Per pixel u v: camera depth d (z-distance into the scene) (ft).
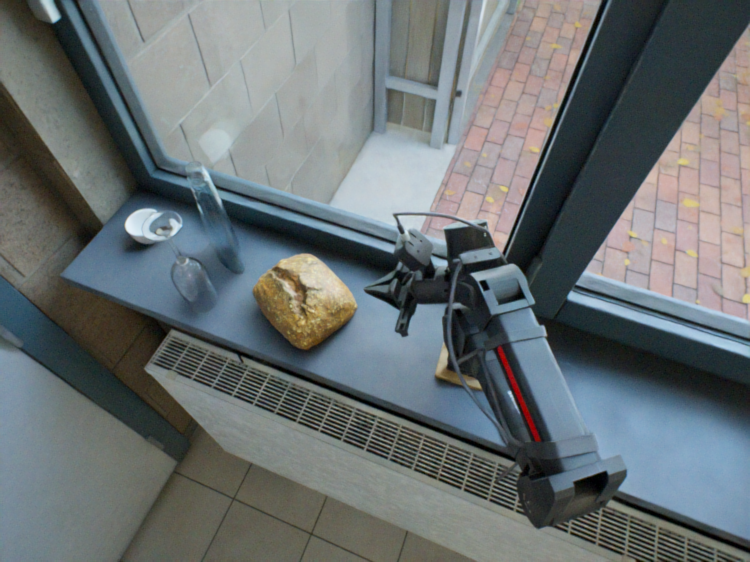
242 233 3.182
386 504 4.140
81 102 2.762
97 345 3.849
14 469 3.380
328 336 2.769
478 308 1.999
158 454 5.213
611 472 1.627
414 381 2.623
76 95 2.717
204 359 3.430
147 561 5.165
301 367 2.661
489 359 2.163
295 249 3.114
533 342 1.848
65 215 3.169
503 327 1.873
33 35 2.389
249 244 3.132
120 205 3.299
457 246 2.142
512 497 3.195
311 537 5.309
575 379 2.641
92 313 3.692
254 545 5.260
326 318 2.614
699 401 2.579
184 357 3.546
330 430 3.399
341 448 3.101
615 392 2.602
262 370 3.390
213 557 5.192
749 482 2.354
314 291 2.614
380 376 2.637
